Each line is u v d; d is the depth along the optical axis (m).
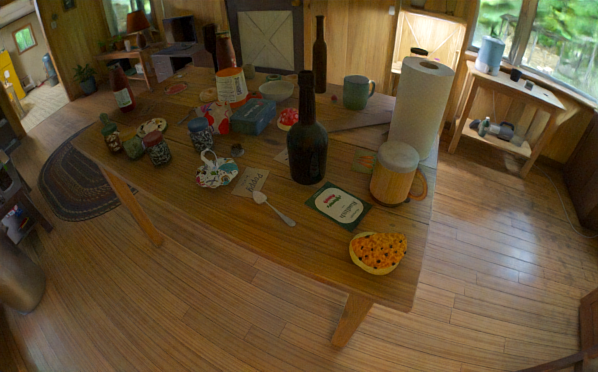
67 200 1.471
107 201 1.479
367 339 0.938
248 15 2.211
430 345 0.890
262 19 2.190
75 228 1.297
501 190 1.551
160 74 2.659
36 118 2.831
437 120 0.540
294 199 0.528
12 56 3.609
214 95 0.862
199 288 1.099
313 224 0.482
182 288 1.091
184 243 1.280
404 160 0.443
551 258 1.113
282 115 0.704
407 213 0.497
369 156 0.624
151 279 1.109
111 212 1.417
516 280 1.056
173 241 1.285
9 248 0.742
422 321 0.975
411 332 0.943
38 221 1.148
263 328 0.978
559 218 1.327
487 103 1.788
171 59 2.448
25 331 0.721
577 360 0.410
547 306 0.908
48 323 0.807
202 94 0.860
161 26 2.688
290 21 2.104
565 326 0.797
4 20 2.518
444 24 1.567
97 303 0.965
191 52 2.330
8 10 2.126
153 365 0.802
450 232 1.320
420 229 0.468
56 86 4.136
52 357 0.684
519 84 1.355
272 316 1.020
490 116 1.841
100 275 1.085
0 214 0.845
